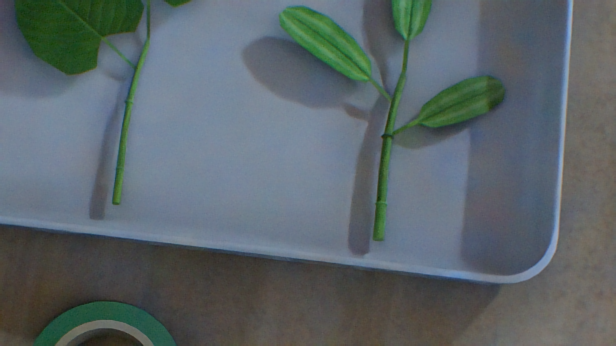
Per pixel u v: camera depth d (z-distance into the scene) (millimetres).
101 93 523
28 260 511
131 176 515
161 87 523
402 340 506
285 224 512
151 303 508
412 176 517
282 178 516
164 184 515
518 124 522
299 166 517
